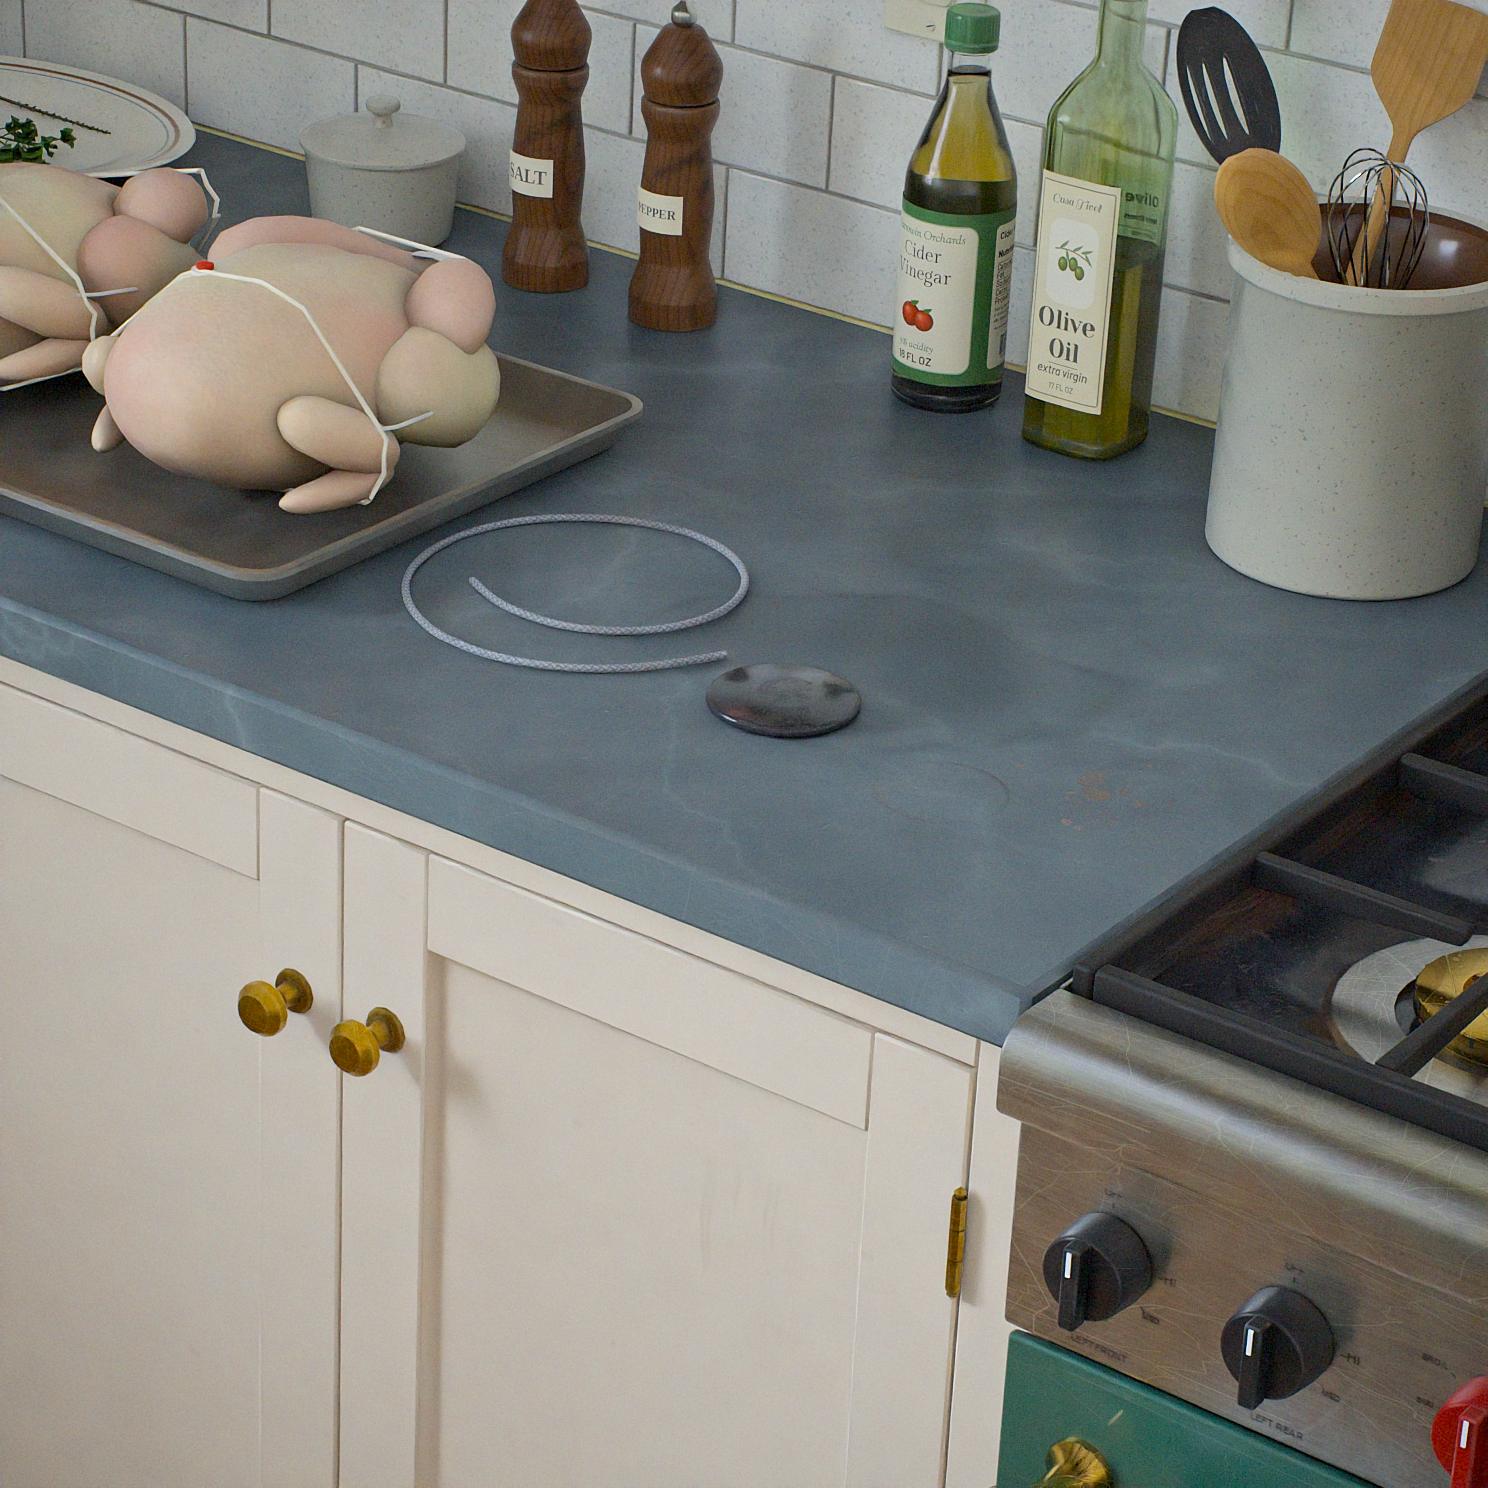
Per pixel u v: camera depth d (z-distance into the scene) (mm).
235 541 2238
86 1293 2373
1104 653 2165
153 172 2397
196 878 2200
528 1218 2135
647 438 2403
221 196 2747
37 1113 2346
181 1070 2259
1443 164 2319
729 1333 2075
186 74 2872
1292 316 2186
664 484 2343
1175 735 2081
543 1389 2171
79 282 2326
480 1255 2166
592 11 2641
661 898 1952
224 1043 2231
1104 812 2001
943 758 2045
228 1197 2271
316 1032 2170
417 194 2644
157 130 2807
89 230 2366
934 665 2142
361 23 2758
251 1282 2283
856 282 2586
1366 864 2037
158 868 2215
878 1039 1938
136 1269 2339
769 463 2378
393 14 2739
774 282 2624
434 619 2164
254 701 2074
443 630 2153
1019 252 2506
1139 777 2037
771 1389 2071
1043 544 2291
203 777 2157
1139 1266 1830
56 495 2282
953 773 2031
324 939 2143
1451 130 2310
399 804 2036
